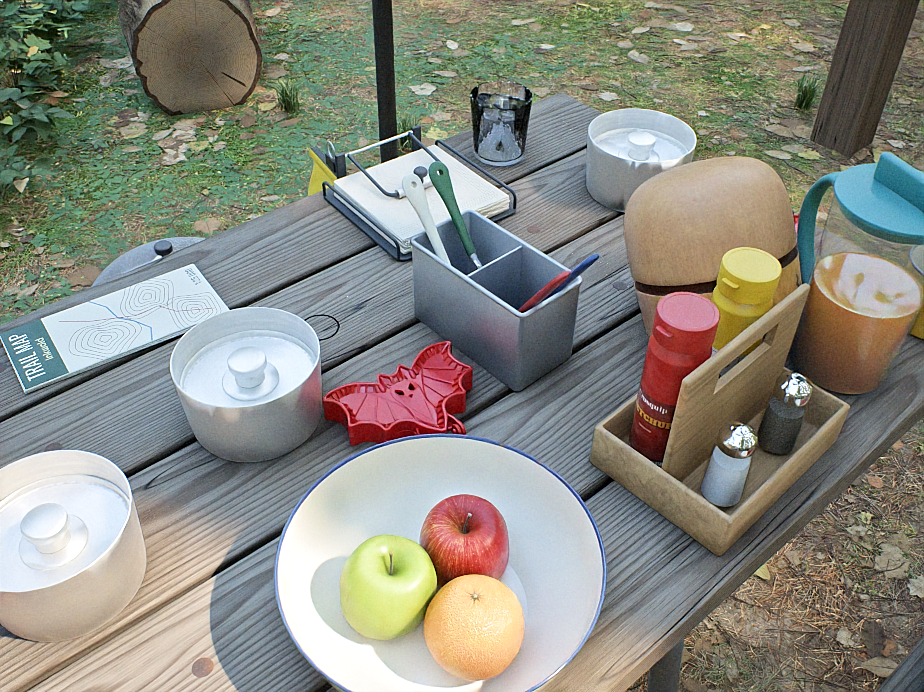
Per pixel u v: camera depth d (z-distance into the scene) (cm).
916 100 304.3
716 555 79.1
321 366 96.0
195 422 84.0
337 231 114.0
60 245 236.7
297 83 289.0
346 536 77.4
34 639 71.5
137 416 90.2
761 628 157.1
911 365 97.4
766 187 88.0
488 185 117.6
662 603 75.5
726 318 81.8
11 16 308.4
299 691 69.3
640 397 81.3
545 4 359.1
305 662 71.1
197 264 108.6
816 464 86.9
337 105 294.5
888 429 90.4
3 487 75.3
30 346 96.8
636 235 91.2
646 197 90.5
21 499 76.5
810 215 94.5
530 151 129.1
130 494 72.8
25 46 294.3
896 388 94.7
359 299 104.2
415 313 101.3
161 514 81.4
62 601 68.2
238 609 74.5
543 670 68.3
